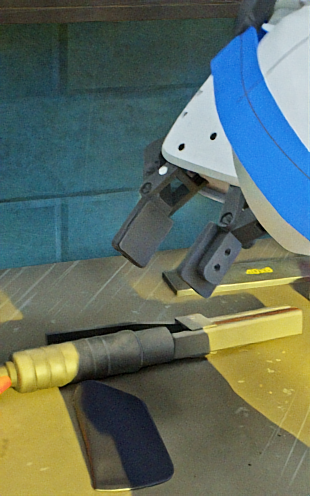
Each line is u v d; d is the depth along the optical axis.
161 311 1.009
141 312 1.004
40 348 0.870
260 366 0.945
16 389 0.869
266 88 0.425
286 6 0.734
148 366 0.928
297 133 0.416
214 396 0.899
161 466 0.810
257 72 0.432
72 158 1.056
